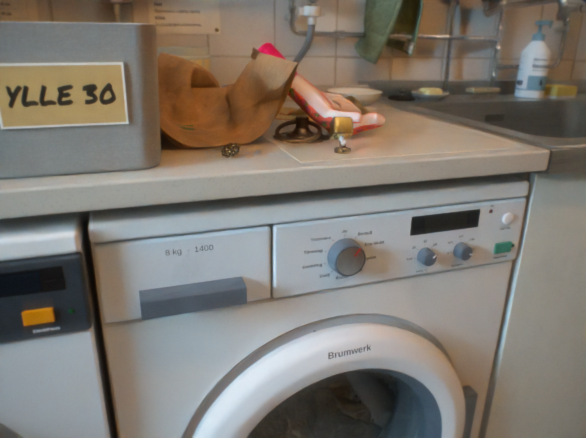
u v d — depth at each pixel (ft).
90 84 1.570
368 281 2.175
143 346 1.923
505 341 2.636
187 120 2.577
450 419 2.478
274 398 2.039
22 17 3.047
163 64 2.629
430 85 4.147
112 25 1.539
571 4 4.435
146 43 1.602
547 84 4.568
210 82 2.704
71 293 1.674
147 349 1.934
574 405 3.076
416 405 2.662
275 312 2.081
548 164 2.238
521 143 2.333
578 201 2.477
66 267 1.640
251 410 2.019
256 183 1.774
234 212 1.852
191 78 2.638
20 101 1.519
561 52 4.425
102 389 1.874
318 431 2.981
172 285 1.863
